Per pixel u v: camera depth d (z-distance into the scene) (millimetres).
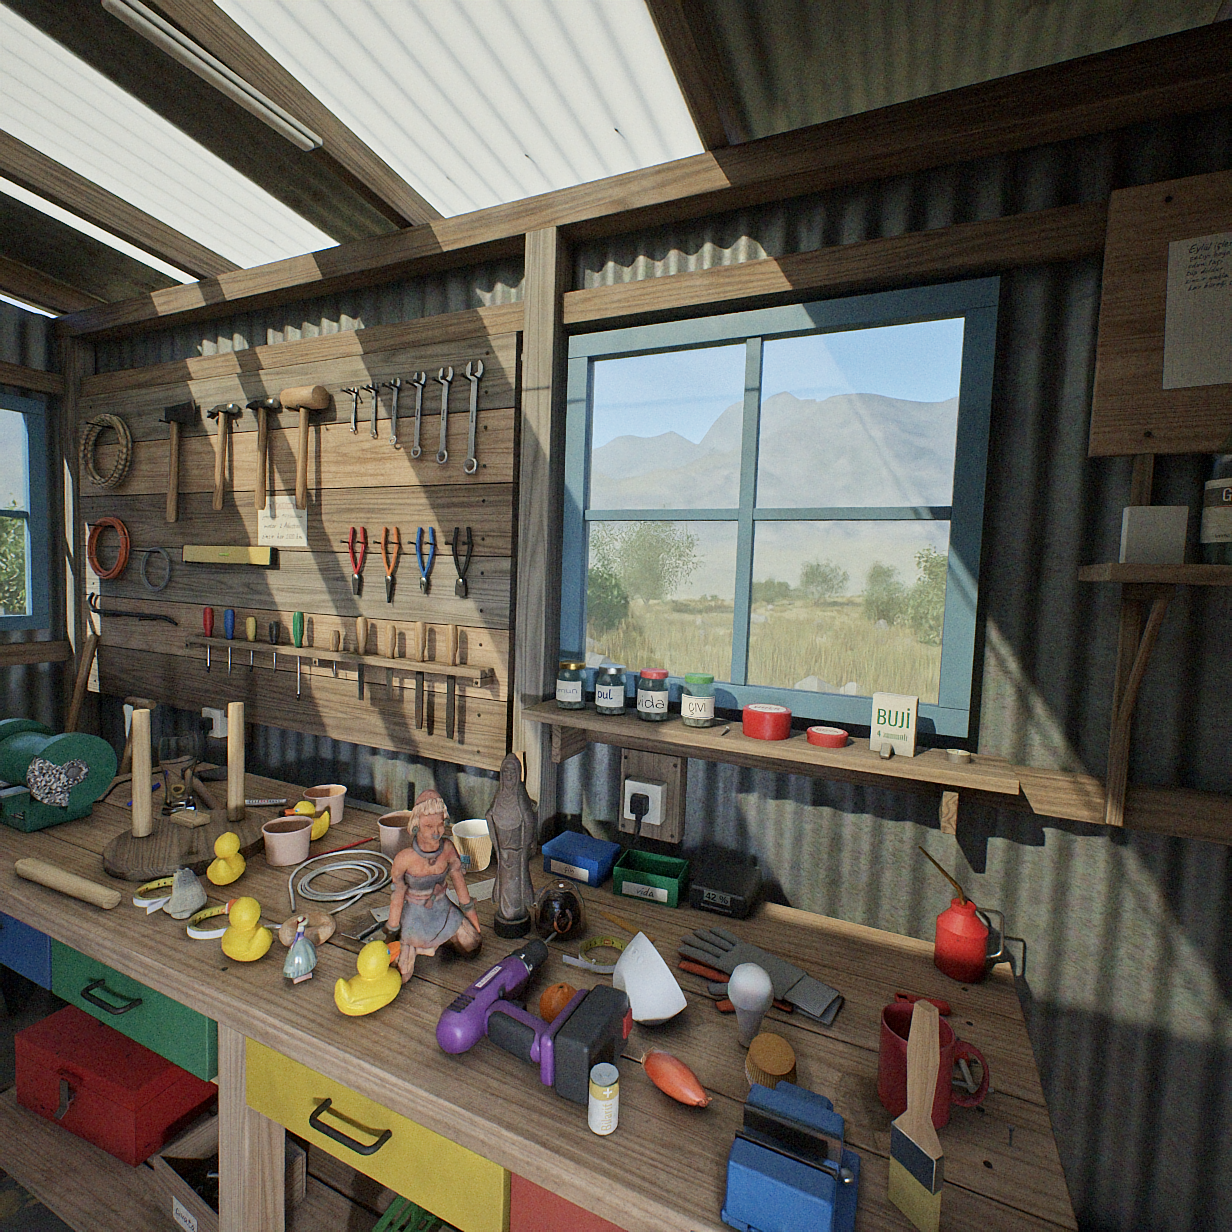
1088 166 1075
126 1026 1099
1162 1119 1091
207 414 1934
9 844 1366
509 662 1513
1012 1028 907
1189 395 965
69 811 1488
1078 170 1085
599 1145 699
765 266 1243
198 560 1944
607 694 1308
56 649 2270
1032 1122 750
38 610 2253
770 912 1200
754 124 1314
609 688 1307
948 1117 745
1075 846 1129
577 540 1450
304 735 1932
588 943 1059
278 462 1811
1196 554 1027
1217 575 832
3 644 2164
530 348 1440
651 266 1407
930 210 1180
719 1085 788
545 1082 765
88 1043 1469
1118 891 1102
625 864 1305
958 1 1035
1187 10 1033
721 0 1066
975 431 1109
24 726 1549
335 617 1742
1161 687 1059
